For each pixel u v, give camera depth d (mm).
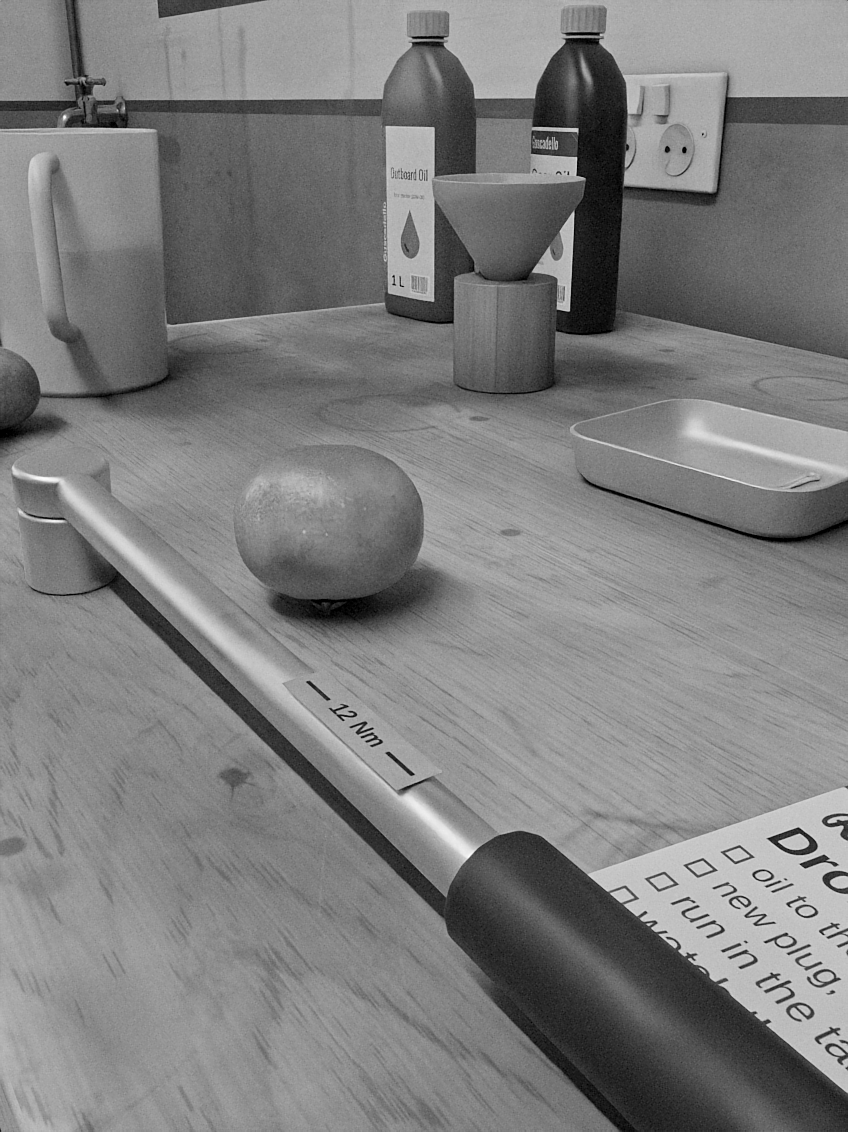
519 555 444
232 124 1582
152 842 272
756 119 825
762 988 224
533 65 1020
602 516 486
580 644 372
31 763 305
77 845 271
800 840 269
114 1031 217
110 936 242
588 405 662
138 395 687
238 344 830
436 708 333
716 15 836
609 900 205
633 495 503
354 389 700
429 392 692
